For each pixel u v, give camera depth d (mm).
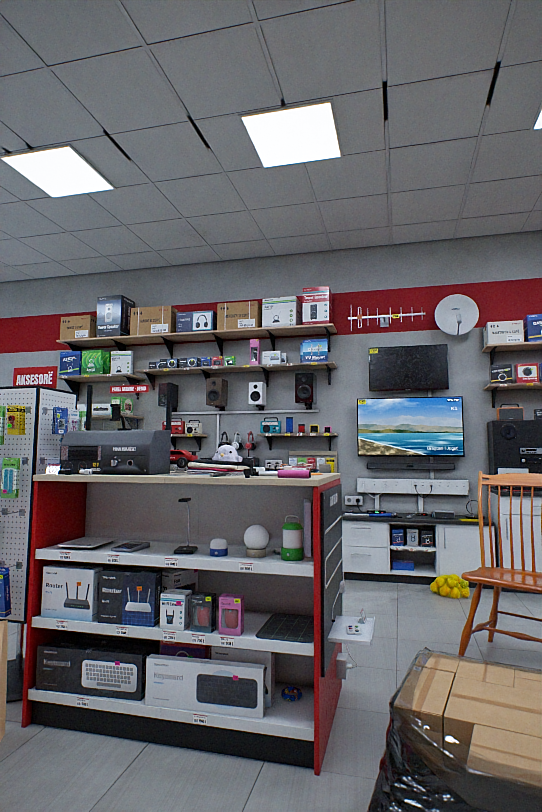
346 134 3297
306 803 1563
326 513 1903
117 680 1947
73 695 1956
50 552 2044
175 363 5193
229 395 5263
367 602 3712
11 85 2874
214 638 1839
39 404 2373
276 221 4526
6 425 2394
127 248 5135
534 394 4540
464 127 3222
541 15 2401
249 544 1936
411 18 2421
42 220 4530
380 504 4772
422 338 4836
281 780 1673
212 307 5416
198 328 5103
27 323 5991
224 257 5356
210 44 2580
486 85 2856
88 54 2650
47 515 2137
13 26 2480
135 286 5678
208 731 1838
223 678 1843
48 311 5935
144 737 1896
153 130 3266
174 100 2989
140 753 1823
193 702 1857
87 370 5383
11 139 3367
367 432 4768
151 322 5238
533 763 1026
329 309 4821
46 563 2125
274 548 2128
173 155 3537
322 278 5145
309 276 5182
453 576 3978
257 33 2509
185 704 1862
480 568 2856
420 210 4311
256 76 2796
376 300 4984
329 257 5150
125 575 1977
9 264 5583
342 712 2118
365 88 2885
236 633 1846
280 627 1931
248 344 5270
